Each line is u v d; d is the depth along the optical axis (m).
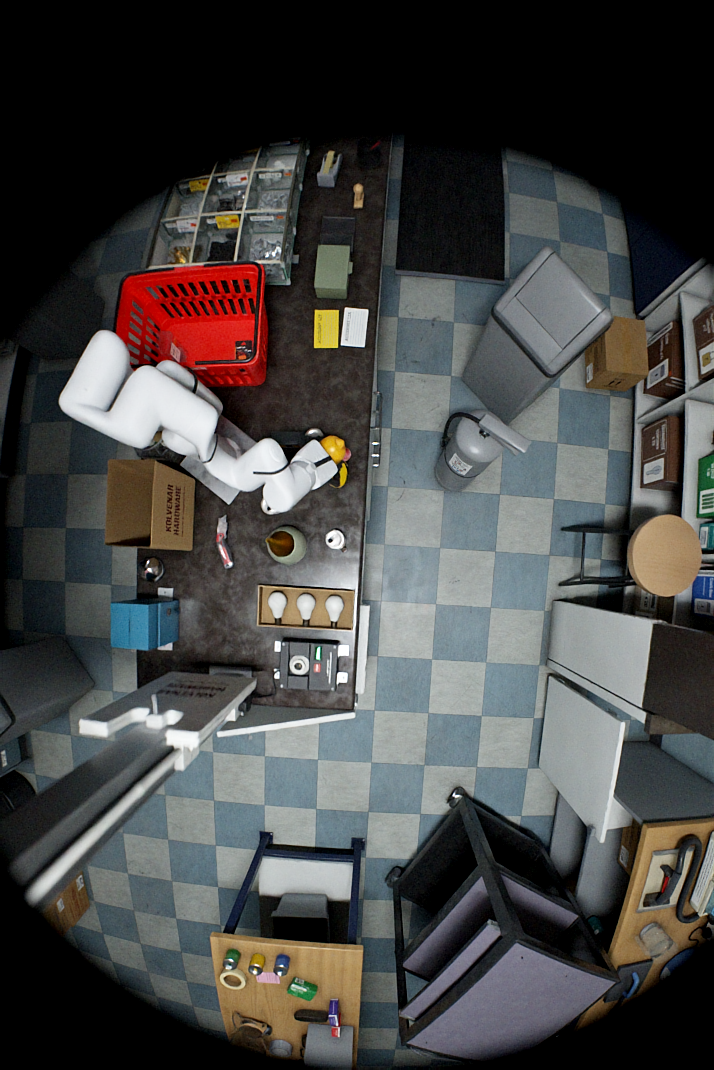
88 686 2.102
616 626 1.572
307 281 1.214
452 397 2.087
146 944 2.326
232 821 2.255
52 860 0.460
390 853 2.291
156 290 1.052
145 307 1.093
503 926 1.289
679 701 1.207
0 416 1.896
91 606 2.135
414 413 2.090
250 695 1.199
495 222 2.000
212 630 1.301
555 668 2.100
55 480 2.072
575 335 1.341
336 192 1.186
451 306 2.045
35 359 2.006
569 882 2.216
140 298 1.064
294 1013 1.528
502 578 2.171
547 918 1.628
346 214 1.195
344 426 1.257
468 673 2.211
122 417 0.651
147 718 0.829
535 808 2.287
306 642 1.250
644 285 1.872
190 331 1.215
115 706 0.852
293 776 2.239
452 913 1.613
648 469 1.974
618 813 1.779
